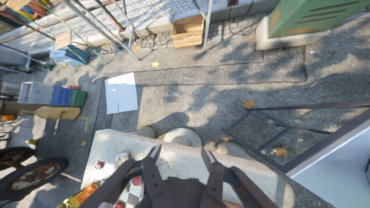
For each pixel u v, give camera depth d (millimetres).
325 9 541
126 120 1211
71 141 1451
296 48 808
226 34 1000
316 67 755
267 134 788
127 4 1323
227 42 979
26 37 2158
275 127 779
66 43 1031
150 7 1192
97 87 1444
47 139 1629
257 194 60
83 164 1321
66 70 1737
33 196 1537
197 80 1016
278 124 757
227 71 942
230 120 878
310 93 745
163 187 57
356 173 205
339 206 206
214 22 1047
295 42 768
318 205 657
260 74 858
